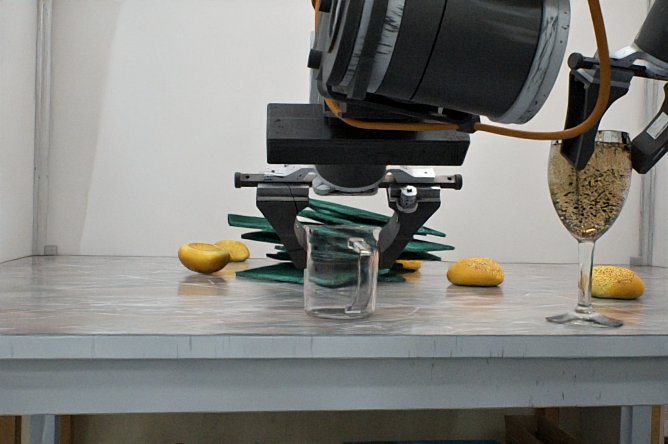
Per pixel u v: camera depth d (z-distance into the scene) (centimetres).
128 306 67.4
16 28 116.7
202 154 136.4
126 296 74.8
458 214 144.4
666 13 55.1
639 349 59.1
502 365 58.4
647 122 148.4
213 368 54.8
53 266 108.0
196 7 135.7
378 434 214.1
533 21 26.5
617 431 200.4
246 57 137.3
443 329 59.1
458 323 62.6
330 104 40.2
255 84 137.7
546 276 114.9
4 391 52.5
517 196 146.2
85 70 132.8
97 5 132.9
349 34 25.8
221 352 53.9
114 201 134.1
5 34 110.9
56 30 131.9
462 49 26.3
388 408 57.0
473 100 27.9
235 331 55.3
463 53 26.4
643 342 59.2
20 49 119.3
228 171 137.2
